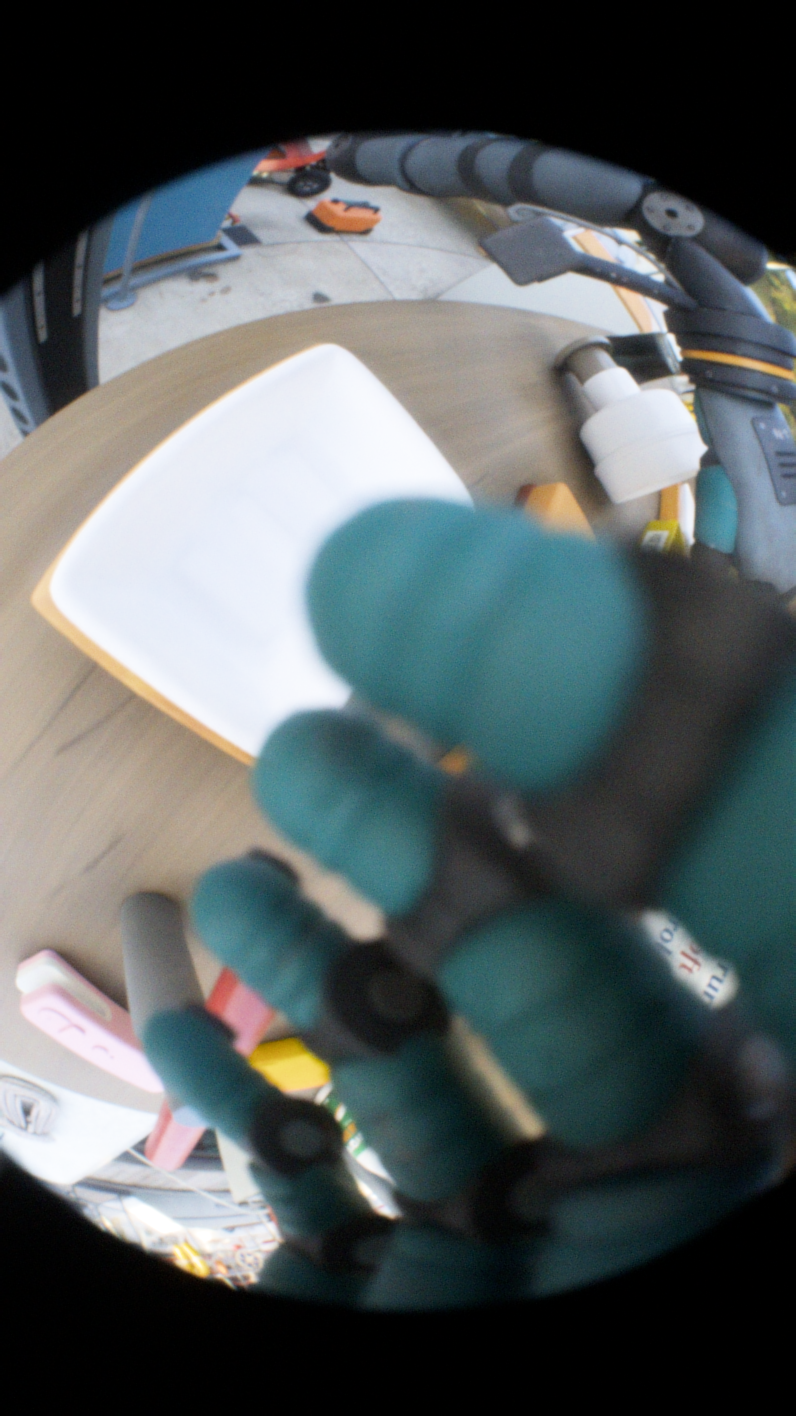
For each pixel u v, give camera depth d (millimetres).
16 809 78
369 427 98
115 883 107
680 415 158
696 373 69
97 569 62
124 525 62
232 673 102
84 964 95
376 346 123
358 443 104
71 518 75
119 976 106
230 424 68
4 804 74
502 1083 264
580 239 336
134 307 329
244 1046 53
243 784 139
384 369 130
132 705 106
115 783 105
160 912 110
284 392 74
